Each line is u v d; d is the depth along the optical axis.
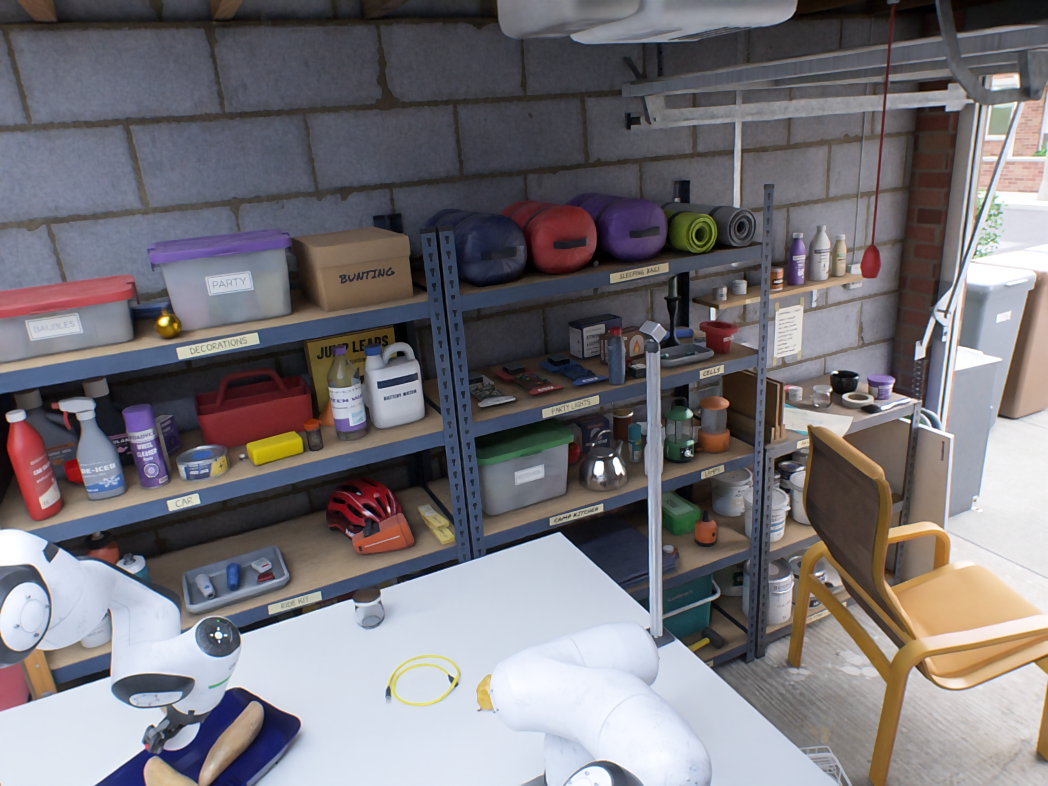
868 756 2.418
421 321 2.379
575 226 2.046
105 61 1.829
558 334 2.617
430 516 2.239
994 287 4.164
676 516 2.793
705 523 2.698
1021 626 2.172
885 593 2.134
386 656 1.671
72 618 0.909
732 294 2.835
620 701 0.886
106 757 1.446
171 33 1.873
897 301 3.354
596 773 0.745
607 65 2.419
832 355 3.263
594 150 2.482
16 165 1.807
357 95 2.108
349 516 2.175
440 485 2.499
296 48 2.007
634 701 0.877
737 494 2.963
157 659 1.087
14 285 1.873
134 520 1.722
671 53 2.509
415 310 1.883
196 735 1.475
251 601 1.937
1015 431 4.648
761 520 2.688
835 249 2.964
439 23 2.152
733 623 2.946
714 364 2.378
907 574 3.212
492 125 2.305
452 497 2.079
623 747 0.831
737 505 2.982
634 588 2.508
